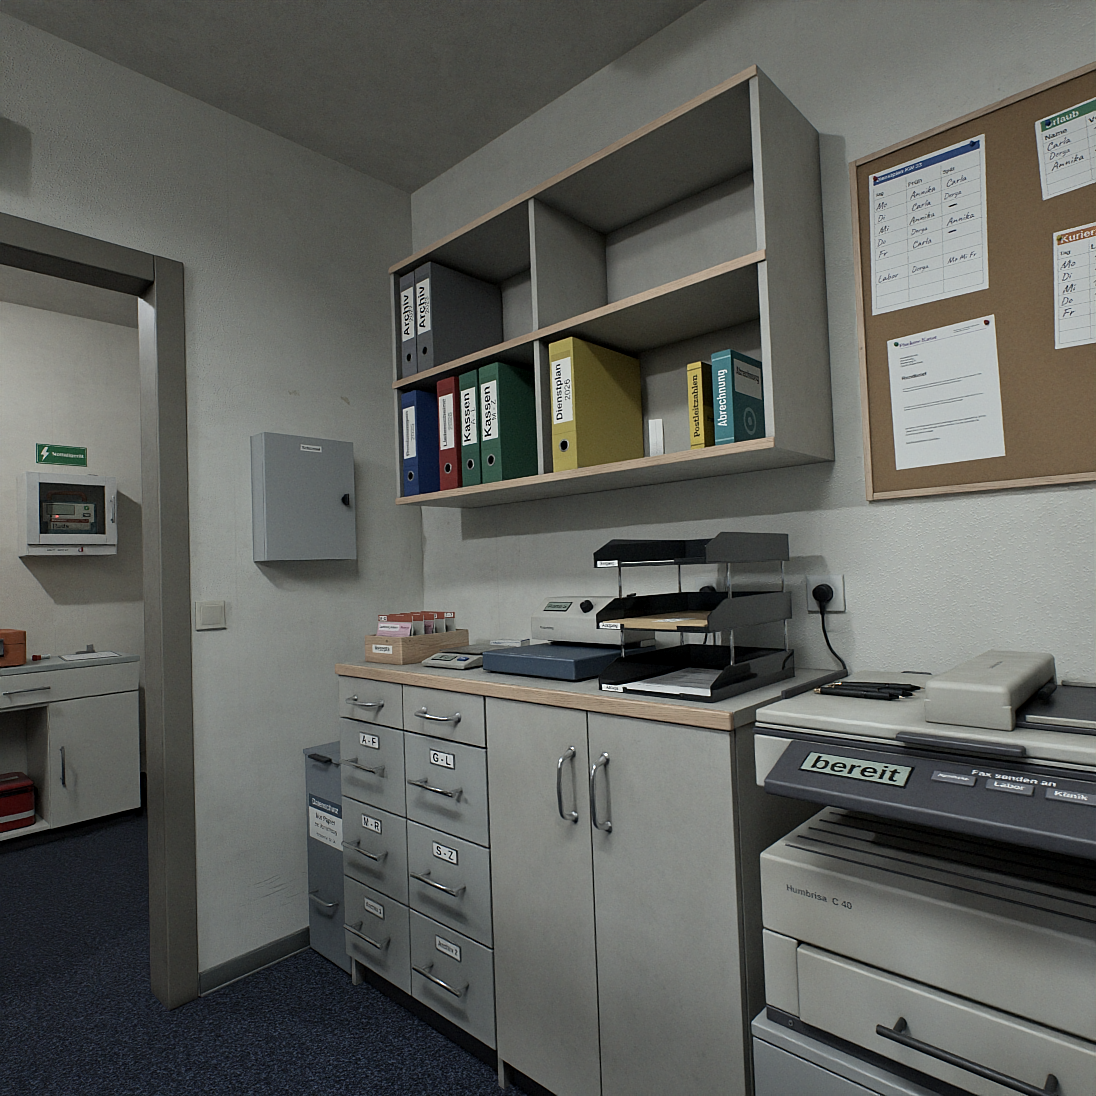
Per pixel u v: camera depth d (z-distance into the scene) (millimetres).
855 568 1512
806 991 1006
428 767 1694
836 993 977
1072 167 1241
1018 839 761
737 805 1158
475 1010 1578
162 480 1918
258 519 2077
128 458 3810
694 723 1182
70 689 3177
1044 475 1271
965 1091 880
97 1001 1925
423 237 2553
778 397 1341
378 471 2442
